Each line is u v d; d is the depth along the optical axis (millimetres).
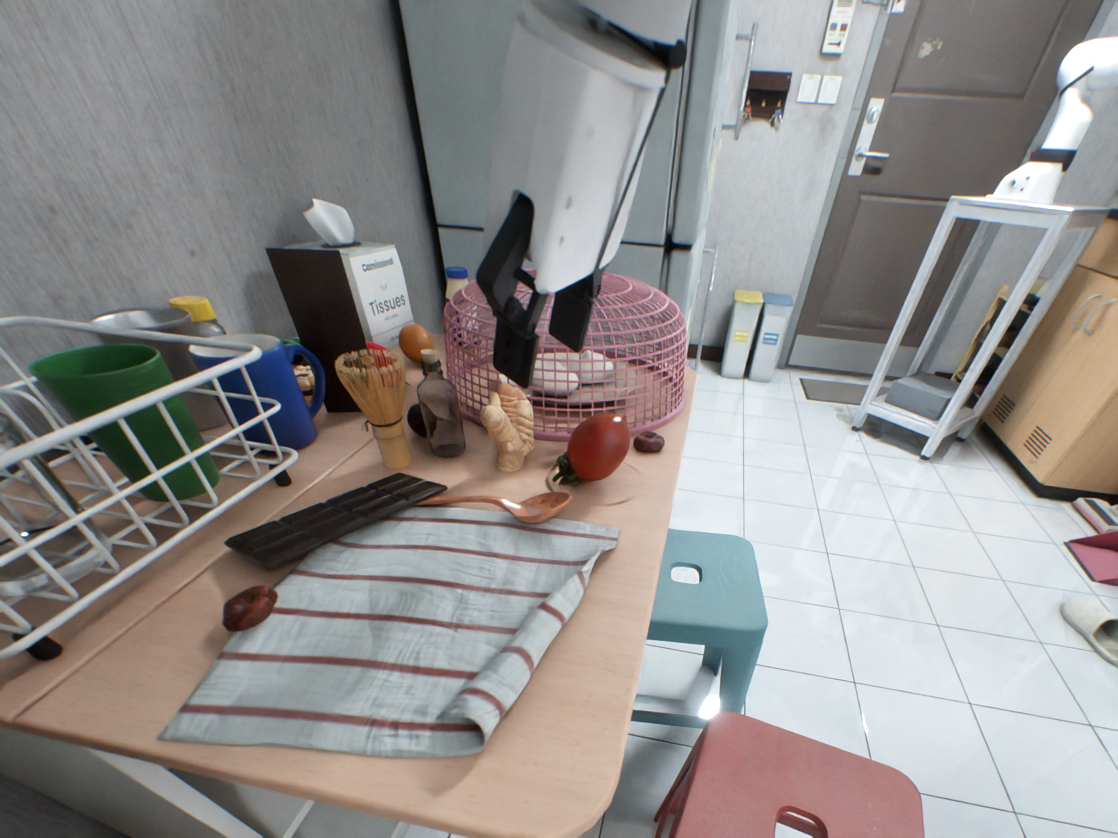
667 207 893
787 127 2314
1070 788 1069
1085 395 1819
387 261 705
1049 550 1740
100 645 310
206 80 555
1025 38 2001
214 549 384
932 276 2602
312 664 307
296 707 284
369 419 451
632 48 222
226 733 269
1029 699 1244
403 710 286
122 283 511
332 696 291
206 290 596
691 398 672
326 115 721
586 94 211
